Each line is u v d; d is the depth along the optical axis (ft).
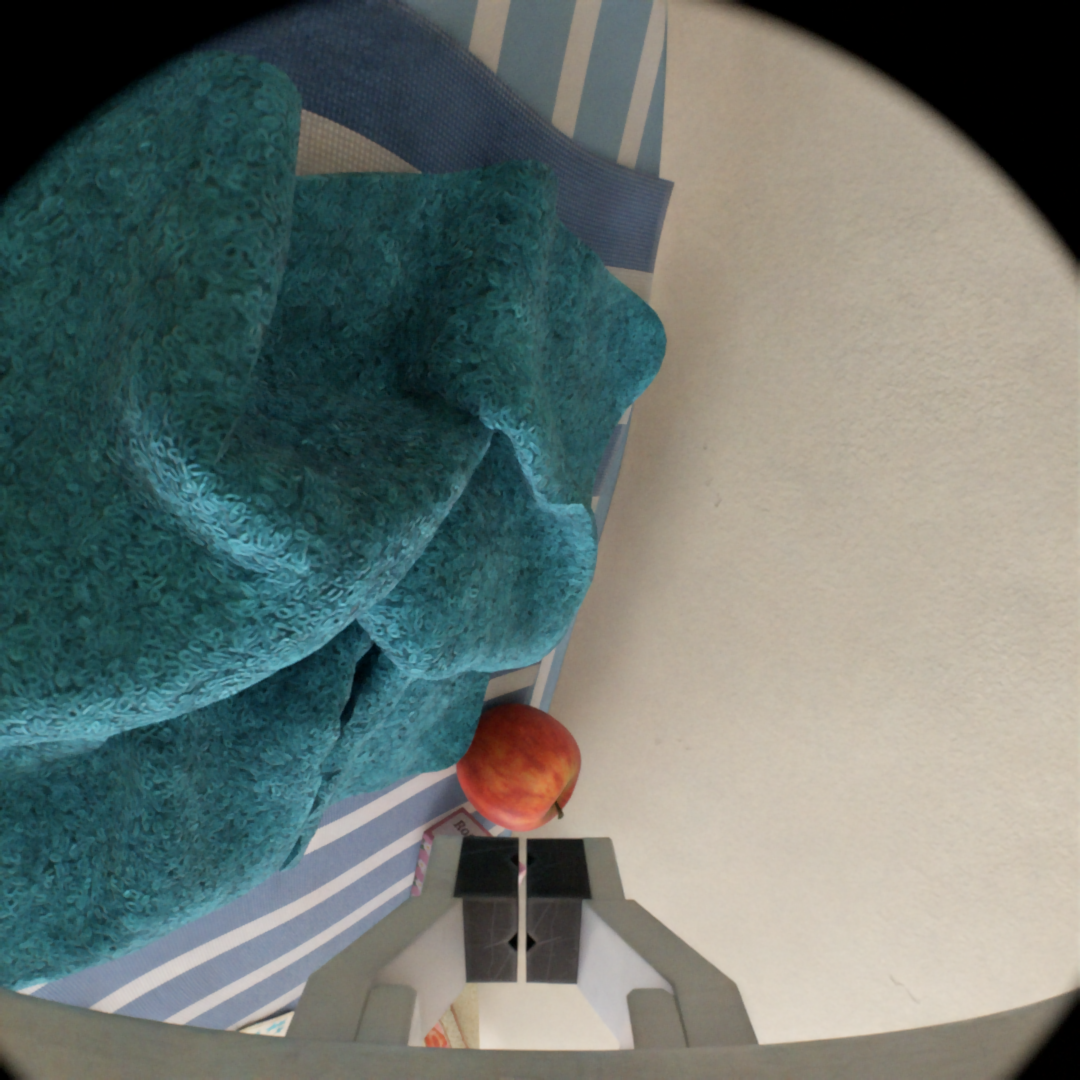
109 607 0.353
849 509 0.830
